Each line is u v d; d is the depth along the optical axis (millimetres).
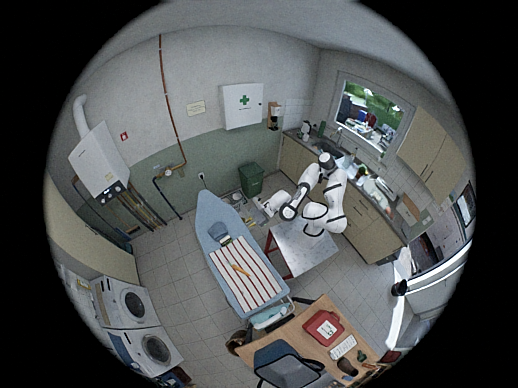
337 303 1209
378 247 1224
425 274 680
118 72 291
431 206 683
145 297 992
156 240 1681
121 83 407
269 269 815
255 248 908
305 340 482
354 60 809
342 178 642
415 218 829
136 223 1506
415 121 509
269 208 802
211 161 1707
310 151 1718
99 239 714
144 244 1598
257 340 503
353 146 1612
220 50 741
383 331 615
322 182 1814
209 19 321
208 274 1482
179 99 938
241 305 651
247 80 1151
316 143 1843
